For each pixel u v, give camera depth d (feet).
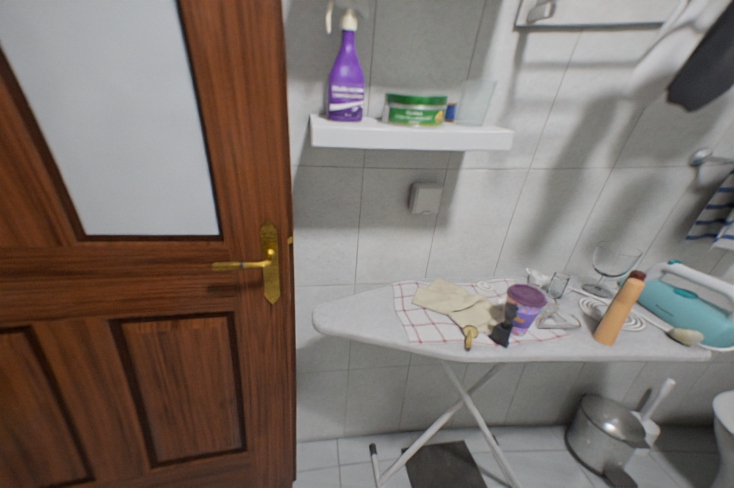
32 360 2.821
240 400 3.413
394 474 4.433
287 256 2.678
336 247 3.325
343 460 4.528
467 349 2.524
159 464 3.630
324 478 4.340
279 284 2.794
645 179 3.455
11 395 2.918
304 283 3.476
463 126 2.510
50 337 2.721
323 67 2.574
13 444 3.151
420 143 2.280
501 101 2.890
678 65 2.366
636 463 4.954
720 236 3.516
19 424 3.064
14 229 2.319
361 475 4.394
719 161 3.232
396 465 4.136
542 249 3.700
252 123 2.182
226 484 3.917
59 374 2.891
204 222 2.513
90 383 2.981
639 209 3.615
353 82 2.279
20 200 2.242
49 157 2.178
